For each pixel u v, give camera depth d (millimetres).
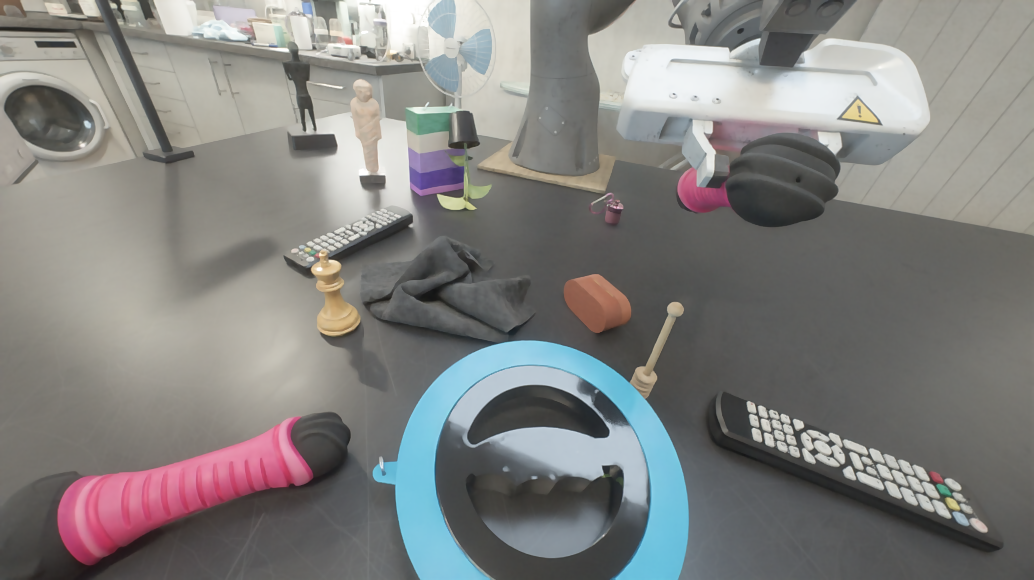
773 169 211
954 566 255
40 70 1930
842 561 251
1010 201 1305
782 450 292
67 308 378
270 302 414
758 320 473
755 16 276
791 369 403
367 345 374
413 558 206
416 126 633
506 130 2083
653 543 223
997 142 1253
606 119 1872
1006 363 447
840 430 341
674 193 859
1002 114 1221
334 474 267
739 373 391
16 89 1851
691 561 242
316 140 882
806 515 274
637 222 698
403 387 336
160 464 262
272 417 299
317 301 423
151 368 327
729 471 297
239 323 383
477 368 295
